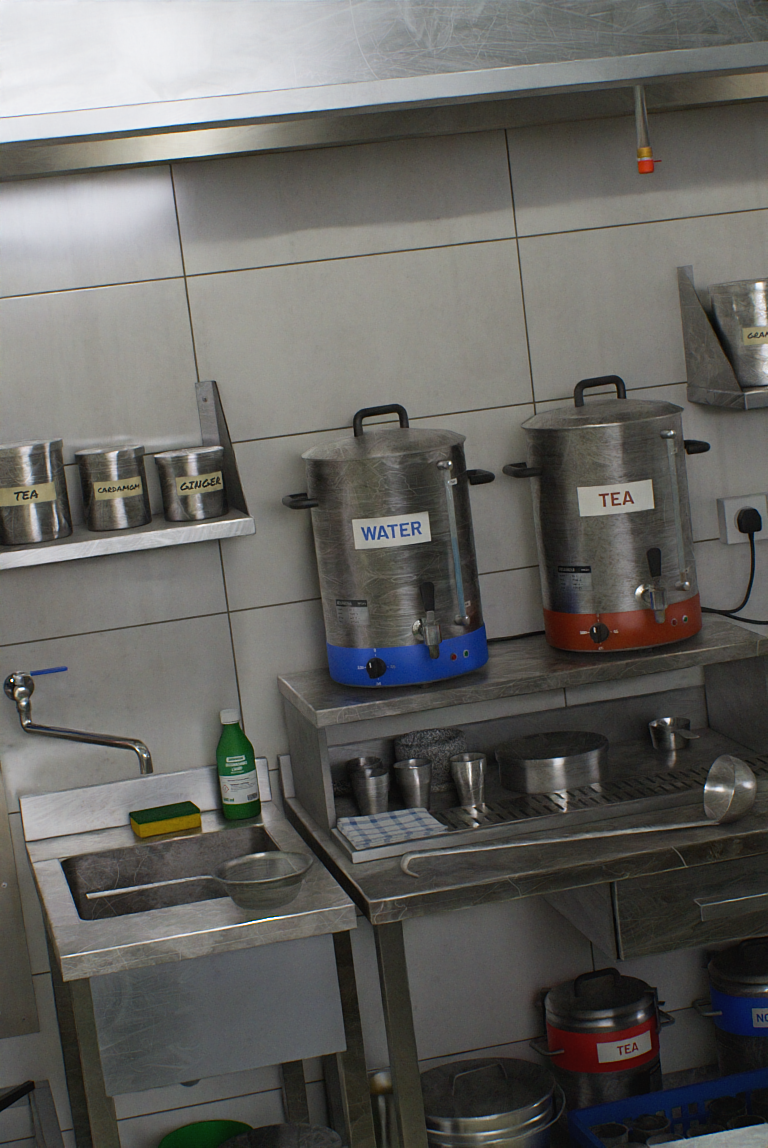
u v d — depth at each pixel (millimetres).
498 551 4045
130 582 3897
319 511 3719
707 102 3787
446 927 4115
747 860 3461
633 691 4140
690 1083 4157
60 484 3689
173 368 3866
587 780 3807
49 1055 3973
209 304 3866
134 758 3939
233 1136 3593
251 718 3978
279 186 3867
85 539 3644
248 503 3927
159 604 3913
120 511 3711
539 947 4163
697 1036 4262
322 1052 3339
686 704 4123
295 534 3954
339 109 2680
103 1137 3278
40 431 3827
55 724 3899
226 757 3841
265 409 3913
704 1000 4113
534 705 4099
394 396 3963
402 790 3768
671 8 2749
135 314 3839
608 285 4028
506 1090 3576
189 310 3861
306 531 3958
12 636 3861
